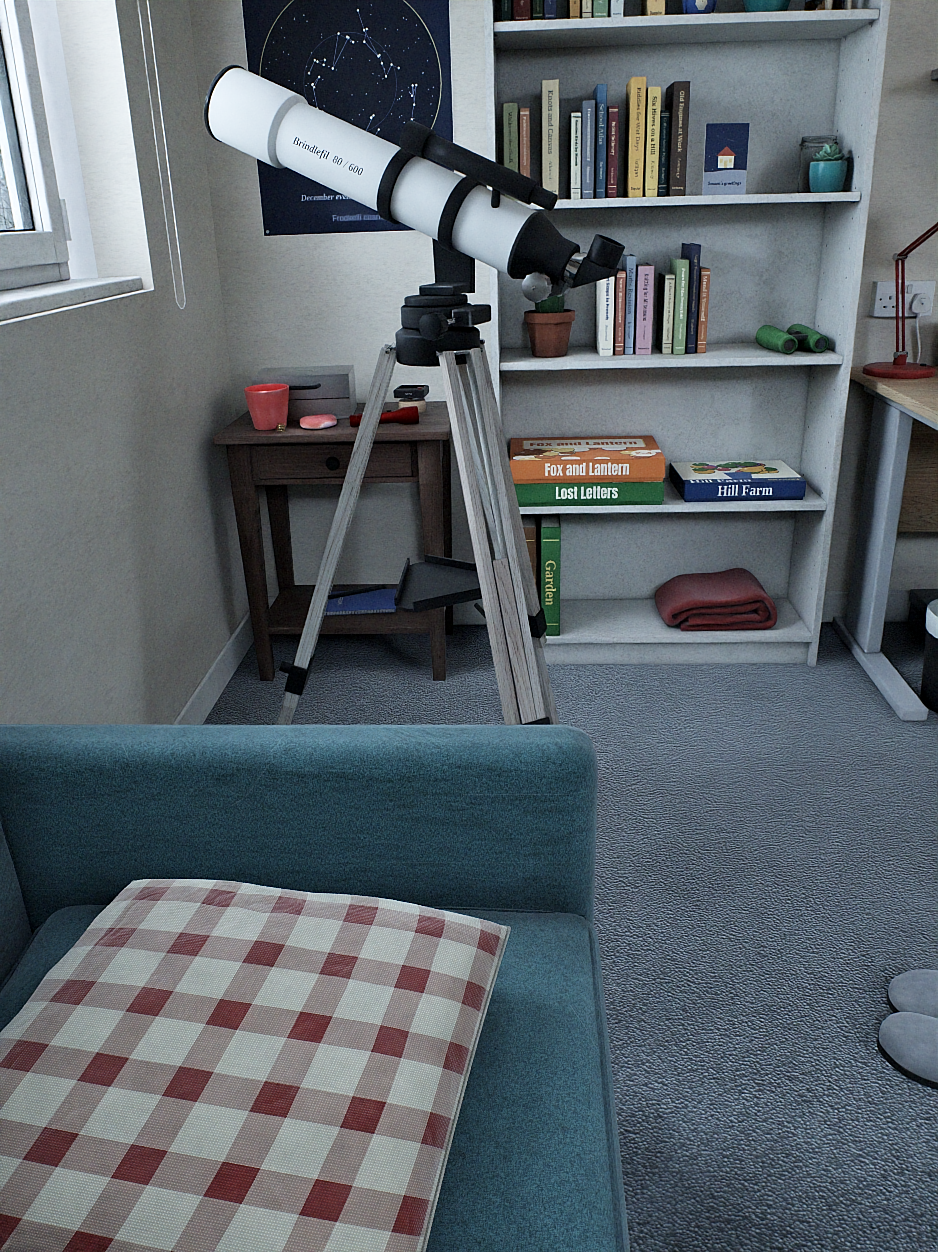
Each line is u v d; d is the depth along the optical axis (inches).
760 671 100.95
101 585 72.46
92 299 72.95
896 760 84.14
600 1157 31.53
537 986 38.36
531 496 96.38
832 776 82.18
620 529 108.12
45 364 63.93
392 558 112.25
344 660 106.69
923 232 95.57
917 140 92.41
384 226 98.18
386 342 102.78
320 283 100.80
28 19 72.47
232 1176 26.13
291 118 53.60
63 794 43.06
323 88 93.53
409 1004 31.65
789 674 100.09
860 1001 58.94
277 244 99.52
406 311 54.92
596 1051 35.66
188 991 31.46
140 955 33.31
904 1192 47.28
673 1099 52.94
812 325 98.52
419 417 96.38
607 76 90.83
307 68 92.92
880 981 60.39
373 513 110.26
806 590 102.37
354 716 94.78
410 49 91.81
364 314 101.79
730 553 108.47
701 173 93.63
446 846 42.97
